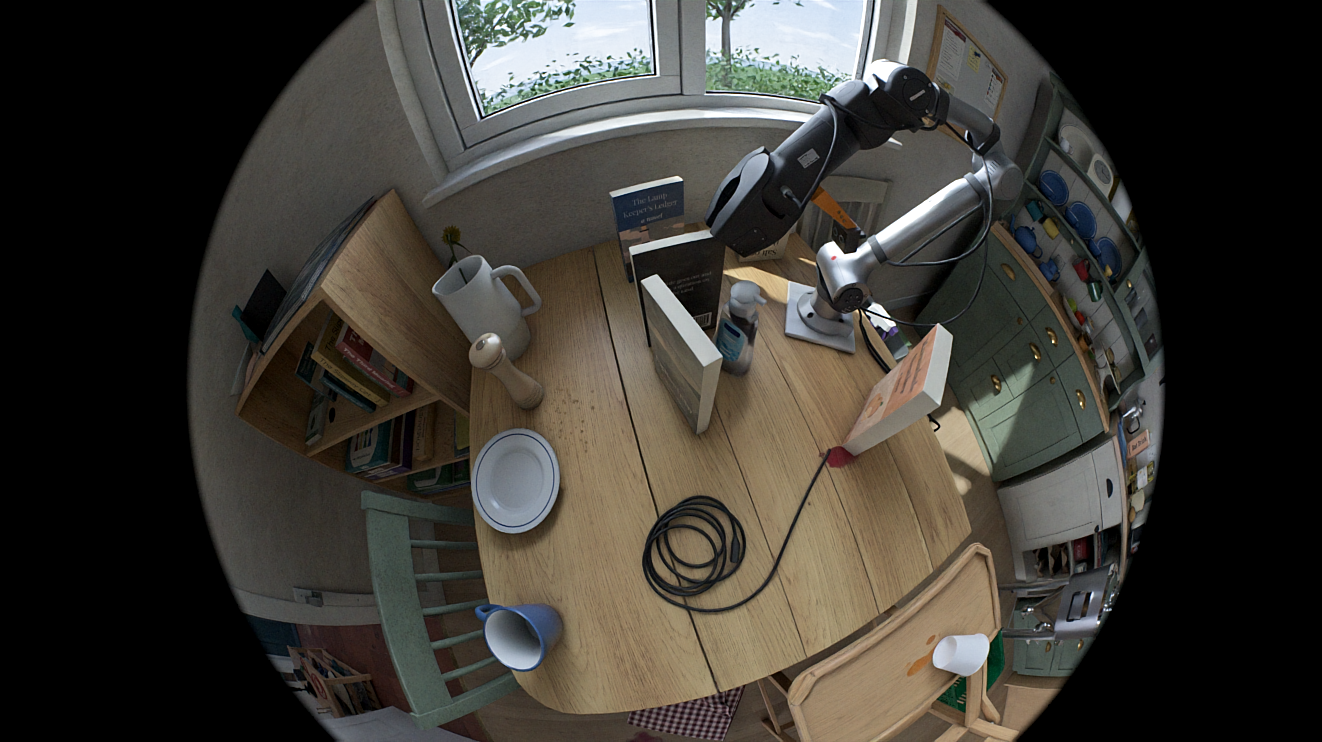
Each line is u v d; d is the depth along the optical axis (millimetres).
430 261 479
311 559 278
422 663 178
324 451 482
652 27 309
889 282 1244
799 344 498
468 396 574
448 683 599
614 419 444
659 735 593
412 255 410
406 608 219
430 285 477
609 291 571
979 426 1035
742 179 282
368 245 274
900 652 238
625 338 514
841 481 384
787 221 308
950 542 310
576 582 332
